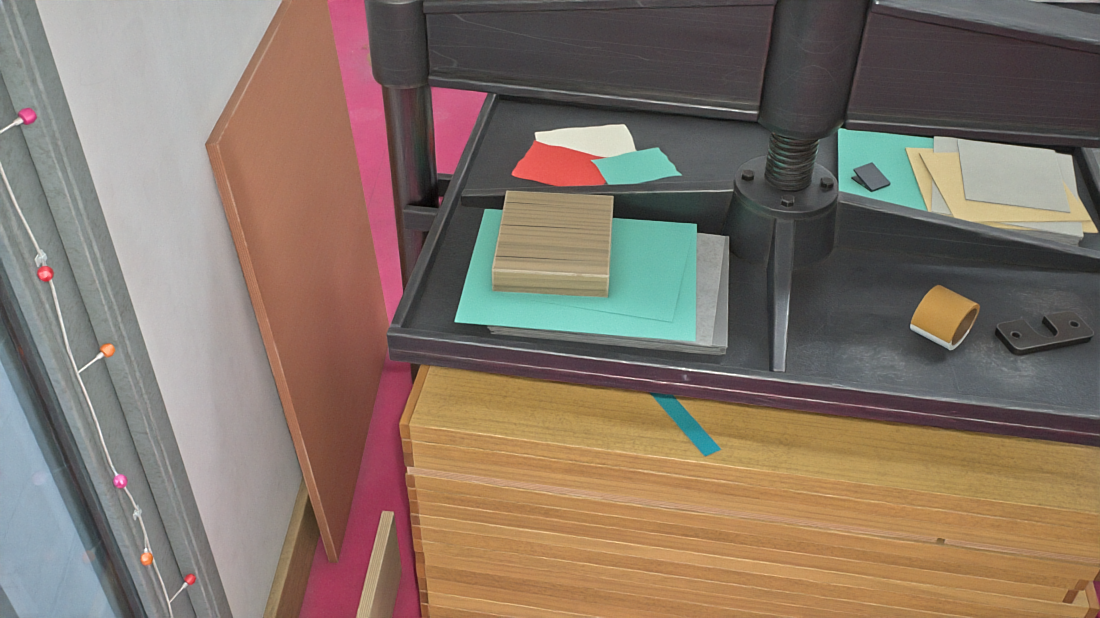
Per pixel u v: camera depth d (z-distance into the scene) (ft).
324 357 5.368
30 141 2.784
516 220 3.926
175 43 3.634
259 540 4.818
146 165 3.425
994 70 3.488
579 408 3.975
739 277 3.947
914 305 3.833
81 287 3.105
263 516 4.869
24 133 2.769
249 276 4.351
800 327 3.737
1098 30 3.406
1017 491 3.689
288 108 4.810
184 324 3.805
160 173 3.542
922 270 3.988
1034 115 3.570
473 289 3.779
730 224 4.041
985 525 3.739
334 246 5.579
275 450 5.030
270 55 4.563
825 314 3.791
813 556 4.005
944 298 3.601
